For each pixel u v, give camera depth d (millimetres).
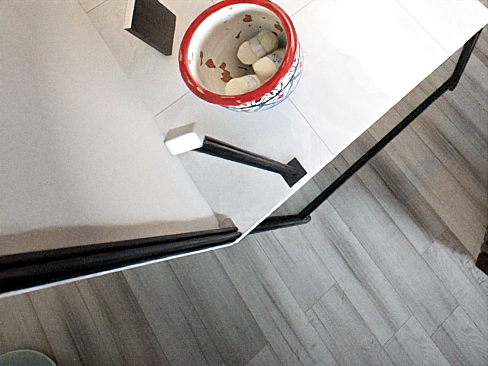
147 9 1160
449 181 1954
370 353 1687
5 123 637
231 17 1094
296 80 1067
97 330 1721
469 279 1791
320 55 1265
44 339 1710
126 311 1748
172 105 1204
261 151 1150
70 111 825
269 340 1705
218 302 1760
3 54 763
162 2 1342
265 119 1186
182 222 903
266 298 1765
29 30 914
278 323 1729
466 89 2136
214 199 1100
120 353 1689
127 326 1727
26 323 1732
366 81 1231
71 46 1047
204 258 1827
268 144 1158
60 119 775
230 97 940
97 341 1706
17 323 1732
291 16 1319
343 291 1775
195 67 1010
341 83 1229
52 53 932
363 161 1785
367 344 1699
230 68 1176
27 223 540
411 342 1701
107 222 682
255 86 1101
